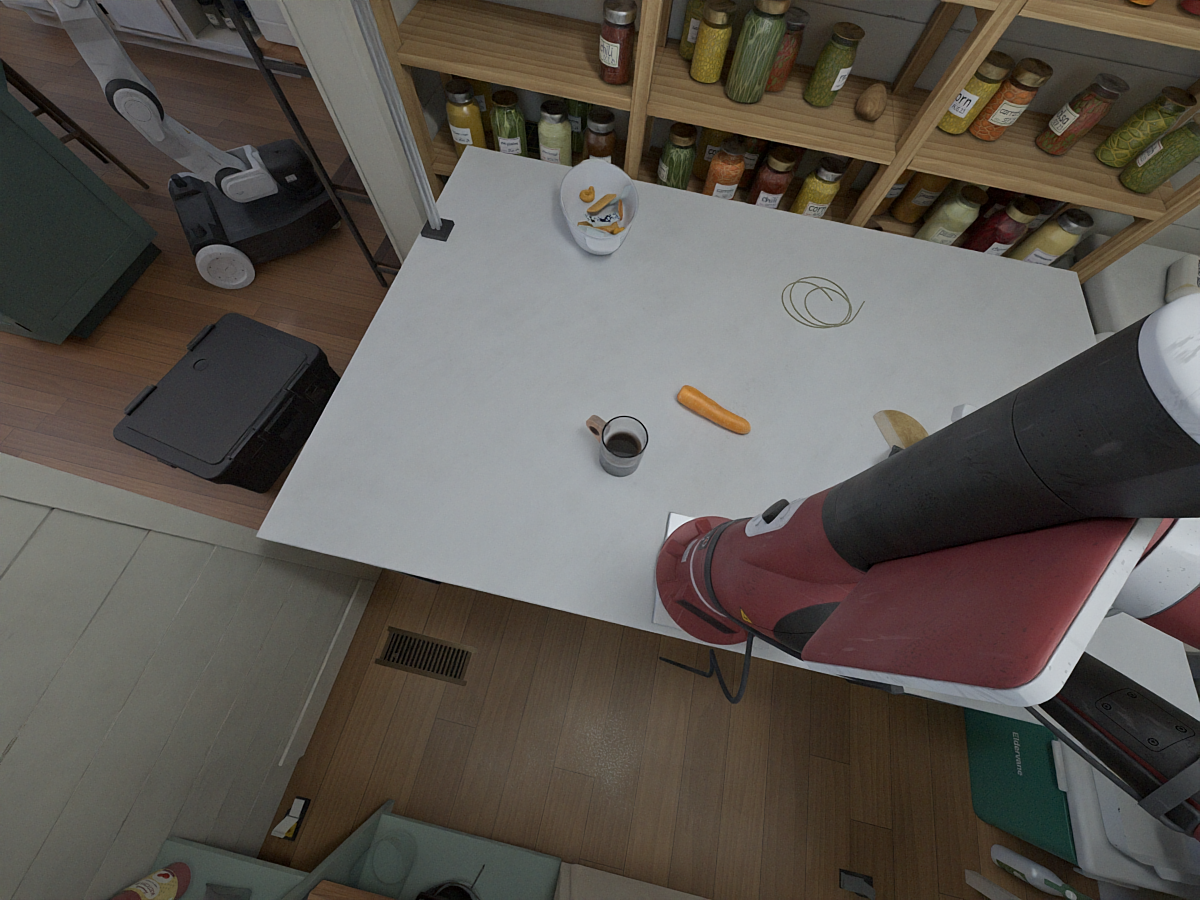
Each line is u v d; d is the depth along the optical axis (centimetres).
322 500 72.9
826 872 129.5
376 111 101.2
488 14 106.2
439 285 91.9
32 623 59.7
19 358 178.0
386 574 154.3
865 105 94.9
